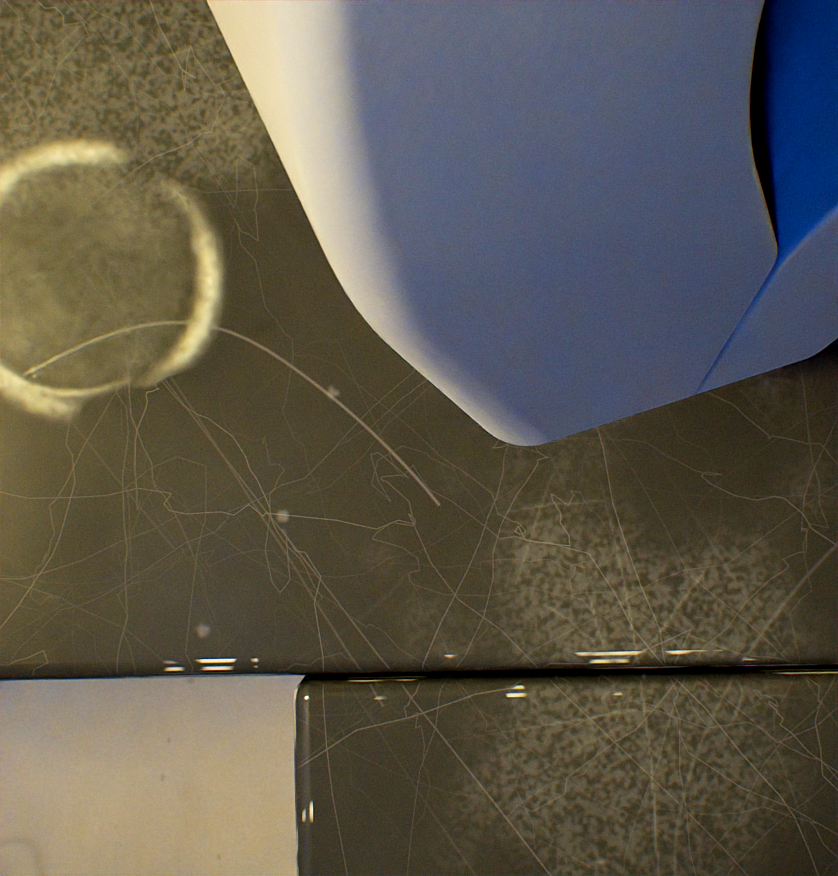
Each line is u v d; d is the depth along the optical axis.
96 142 0.326
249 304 0.325
